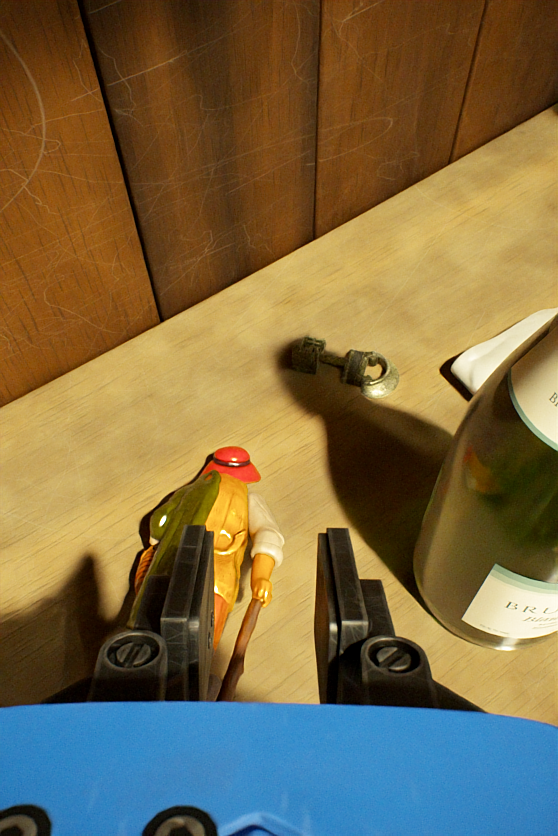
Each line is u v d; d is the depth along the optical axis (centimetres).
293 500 44.2
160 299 51.2
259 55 42.0
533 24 54.9
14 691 39.0
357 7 44.1
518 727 9.6
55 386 49.5
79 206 41.9
